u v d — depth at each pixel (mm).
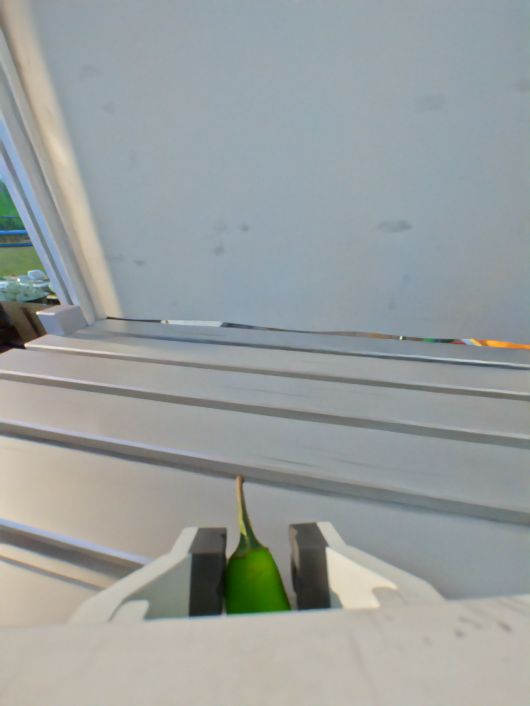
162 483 103
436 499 99
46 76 183
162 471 108
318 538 66
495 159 161
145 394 166
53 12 163
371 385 177
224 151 193
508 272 199
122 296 275
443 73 148
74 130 198
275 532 86
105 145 201
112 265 257
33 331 1315
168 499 97
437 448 118
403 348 217
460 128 159
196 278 258
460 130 159
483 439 130
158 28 163
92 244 251
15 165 193
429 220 188
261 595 58
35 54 178
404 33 142
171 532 86
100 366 191
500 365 193
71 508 94
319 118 166
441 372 181
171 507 94
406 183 181
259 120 177
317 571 61
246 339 236
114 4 157
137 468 110
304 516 91
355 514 91
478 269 198
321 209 194
